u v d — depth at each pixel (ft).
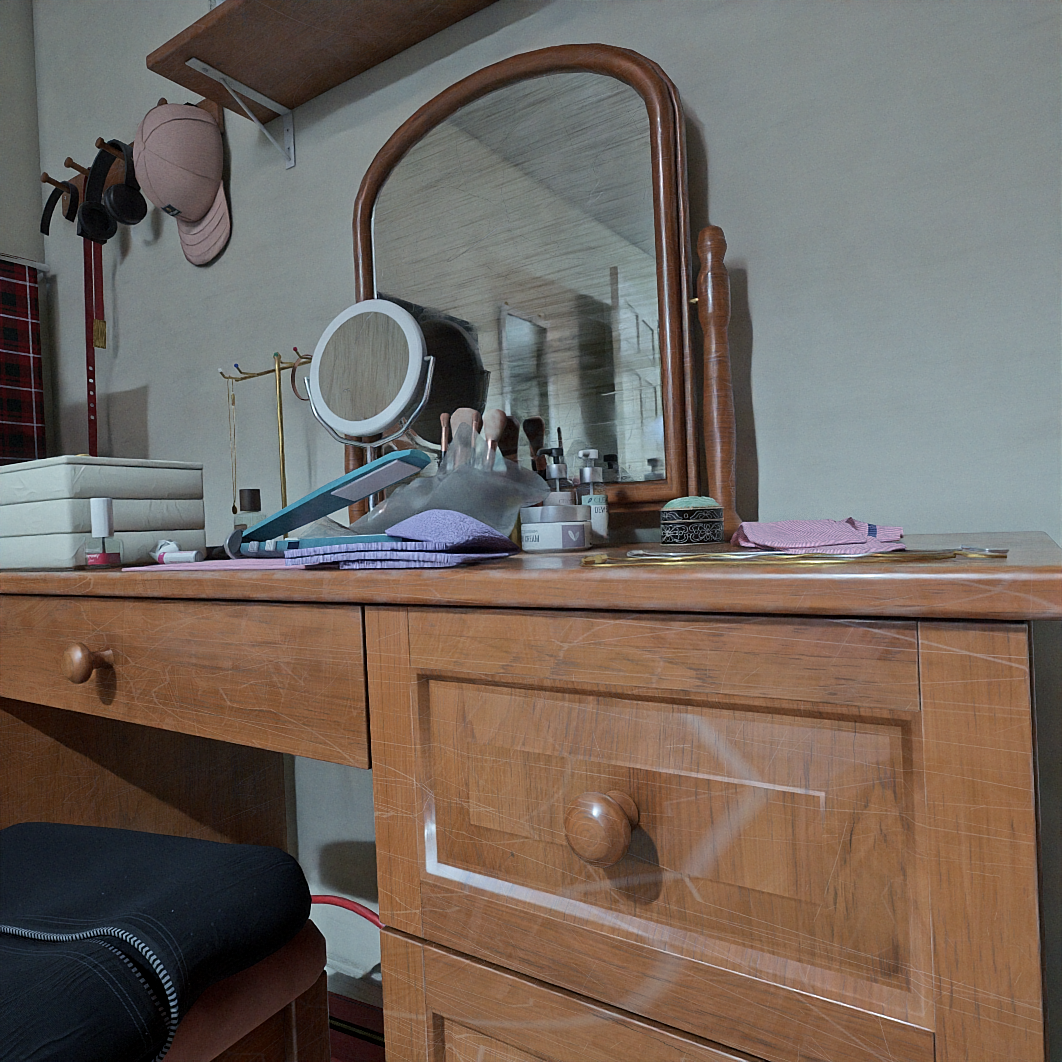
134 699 2.196
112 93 4.934
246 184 4.198
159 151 4.042
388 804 1.635
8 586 2.552
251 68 3.590
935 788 1.045
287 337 4.046
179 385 4.617
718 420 2.488
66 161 4.773
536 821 1.425
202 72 3.591
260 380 4.184
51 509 2.558
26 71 5.448
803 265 2.560
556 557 1.831
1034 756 1.032
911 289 2.381
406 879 1.612
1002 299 2.248
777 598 1.122
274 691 1.839
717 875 1.229
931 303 2.351
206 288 4.433
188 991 1.607
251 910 1.821
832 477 2.530
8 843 2.473
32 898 2.140
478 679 1.496
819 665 1.126
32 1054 1.353
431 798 1.593
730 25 2.672
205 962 1.677
